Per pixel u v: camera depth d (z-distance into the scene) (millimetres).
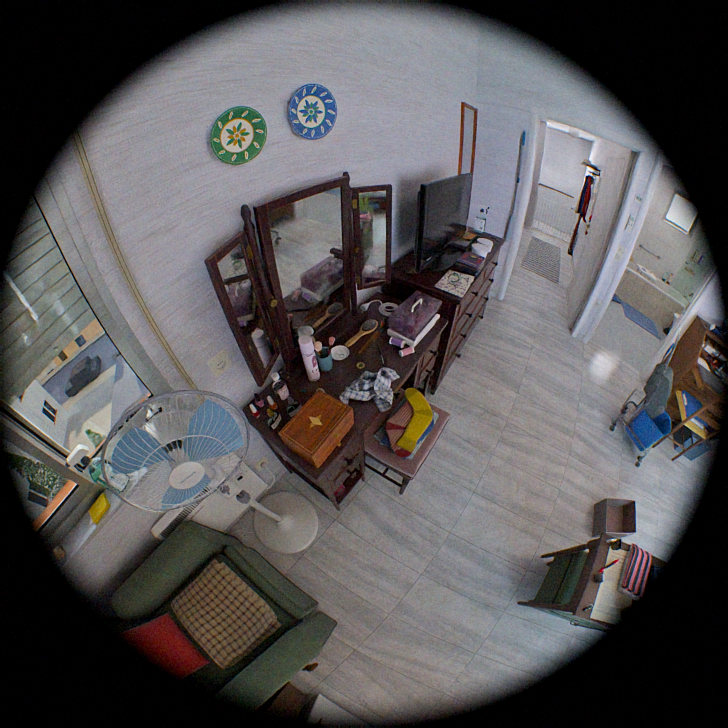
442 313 1470
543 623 785
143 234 485
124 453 368
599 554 623
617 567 549
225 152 530
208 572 782
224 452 583
